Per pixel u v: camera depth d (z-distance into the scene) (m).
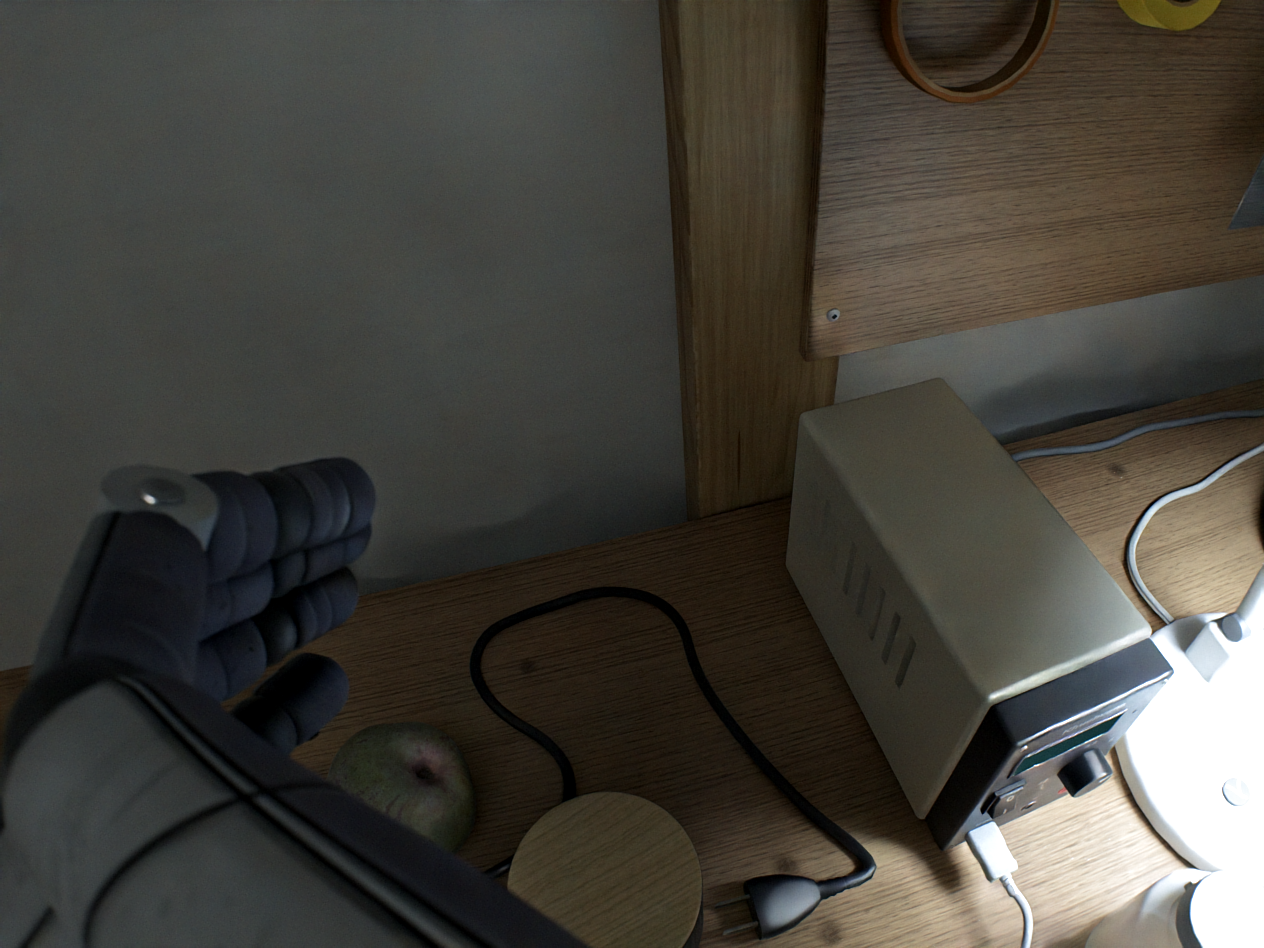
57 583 0.472
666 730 0.412
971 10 0.311
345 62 0.316
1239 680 0.375
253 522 0.095
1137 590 0.448
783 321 0.424
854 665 0.399
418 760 0.345
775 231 0.383
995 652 0.287
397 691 0.438
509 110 0.350
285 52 0.306
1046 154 0.372
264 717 0.134
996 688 0.276
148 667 0.063
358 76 0.321
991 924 0.326
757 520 0.511
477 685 0.432
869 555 0.347
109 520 0.077
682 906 0.293
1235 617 0.356
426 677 0.443
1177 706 0.372
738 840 0.367
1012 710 0.272
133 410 0.403
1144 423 0.550
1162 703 0.375
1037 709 0.271
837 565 0.389
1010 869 0.319
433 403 0.454
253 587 0.114
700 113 0.332
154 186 0.327
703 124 0.336
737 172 0.356
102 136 0.305
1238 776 0.338
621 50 0.342
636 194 0.395
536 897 0.298
